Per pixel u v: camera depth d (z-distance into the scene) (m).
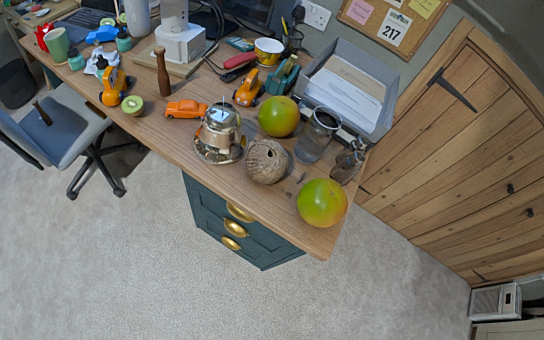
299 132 0.573
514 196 0.675
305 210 0.403
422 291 1.198
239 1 0.607
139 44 0.632
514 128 0.528
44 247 0.865
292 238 0.440
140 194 1.137
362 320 1.056
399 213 1.219
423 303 1.159
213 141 0.444
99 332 0.772
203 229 1.067
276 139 0.546
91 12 0.682
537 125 0.456
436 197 0.977
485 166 0.702
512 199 0.690
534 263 0.770
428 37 0.543
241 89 0.555
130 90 0.529
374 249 1.275
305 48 0.826
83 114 0.776
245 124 0.548
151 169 1.218
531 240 0.718
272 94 0.616
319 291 1.097
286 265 1.132
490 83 0.503
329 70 0.628
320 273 1.145
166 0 0.446
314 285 1.108
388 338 1.023
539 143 0.481
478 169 0.733
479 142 0.661
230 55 0.679
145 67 0.581
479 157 0.698
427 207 1.058
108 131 1.241
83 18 0.652
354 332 1.018
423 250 1.328
